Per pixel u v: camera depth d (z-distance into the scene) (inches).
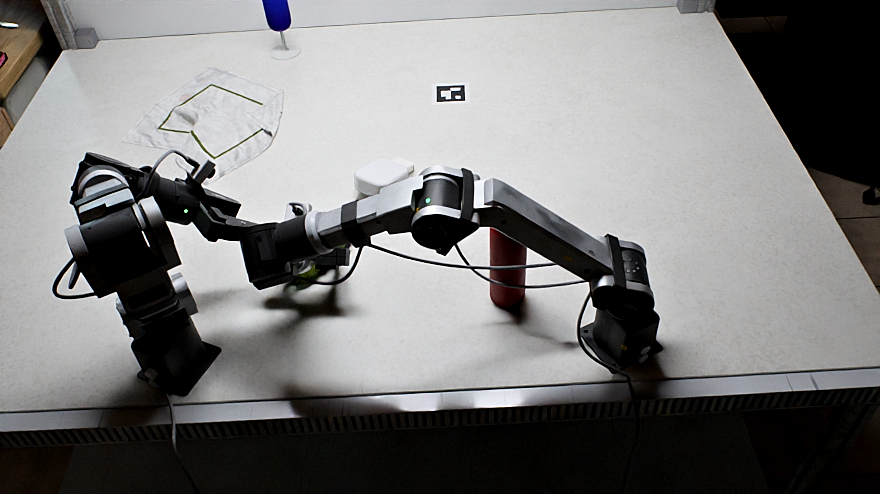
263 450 66.91
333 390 41.95
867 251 92.85
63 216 53.56
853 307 44.36
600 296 38.59
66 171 57.28
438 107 60.93
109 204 29.97
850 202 99.24
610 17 70.03
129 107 63.11
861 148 94.48
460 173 37.48
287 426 41.59
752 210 50.67
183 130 60.26
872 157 94.34
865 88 89.68
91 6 69.16
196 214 41.17
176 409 41.66
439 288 46.99
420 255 49.12
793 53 92.28
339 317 45.70
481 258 48.67
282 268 39.08
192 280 48.47
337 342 44.34
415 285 47.27
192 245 50.80
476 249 49.27
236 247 50.46
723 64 63.52
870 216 97.20
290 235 38.03
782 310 44.46
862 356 41.86
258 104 62.38
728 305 44.93
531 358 42.87
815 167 104.60
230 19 70.56
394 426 41.91
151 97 64.03
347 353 43.73
